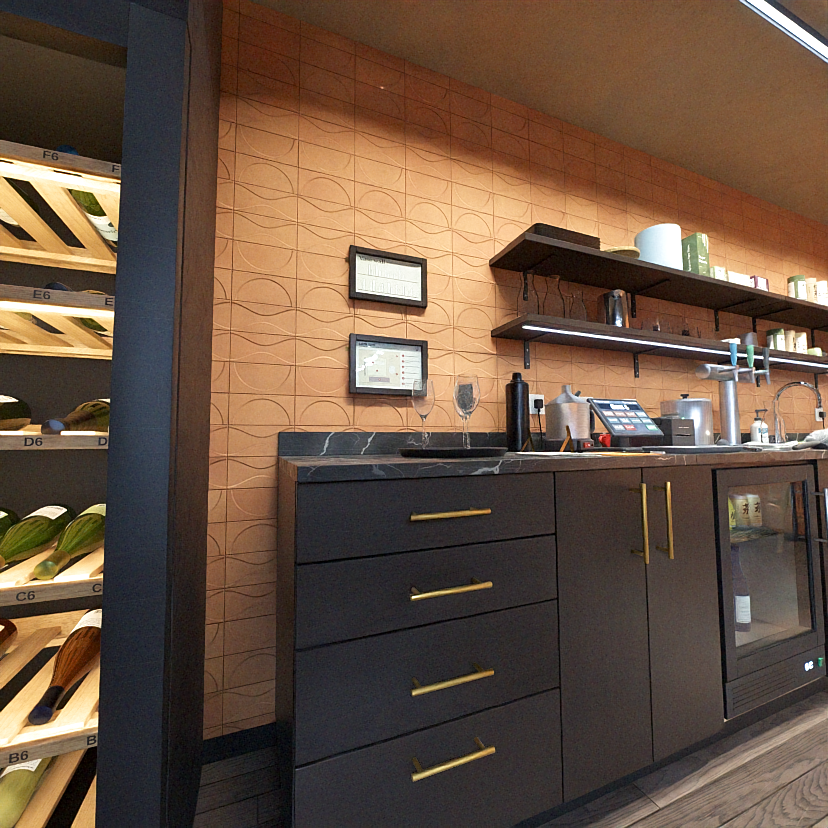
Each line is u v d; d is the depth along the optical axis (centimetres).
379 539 77.4
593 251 154.3
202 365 100.9
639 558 103.8
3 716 66.2
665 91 169.8
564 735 91.2
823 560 138.1
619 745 97.2
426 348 148.0
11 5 60.3
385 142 149.6
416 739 77.7
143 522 62.7
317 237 137.3
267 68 134.4
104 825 58.3
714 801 101.0
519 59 155.3
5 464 98.9
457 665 82.0
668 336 168.0
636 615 102.1
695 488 114.1
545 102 175.3
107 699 59.5
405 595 78.7
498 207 167.8
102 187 73.2
